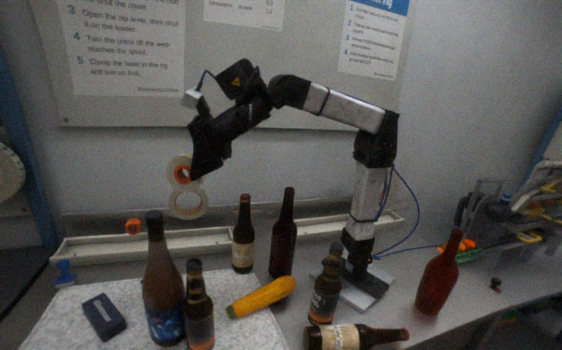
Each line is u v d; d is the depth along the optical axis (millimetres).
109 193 802
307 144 982
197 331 456
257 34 767
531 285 983
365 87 958
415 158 1203
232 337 536
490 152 1408
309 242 918
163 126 776
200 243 829
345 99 521
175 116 776
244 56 779
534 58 1248
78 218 765
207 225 929
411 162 1203
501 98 1275
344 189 1120
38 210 701
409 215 1340
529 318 1496
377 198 632
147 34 669
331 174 1068
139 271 691
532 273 1057
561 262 1161
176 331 482
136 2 633
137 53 678
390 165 588
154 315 452
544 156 1441
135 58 681
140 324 530
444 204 1421
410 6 896
